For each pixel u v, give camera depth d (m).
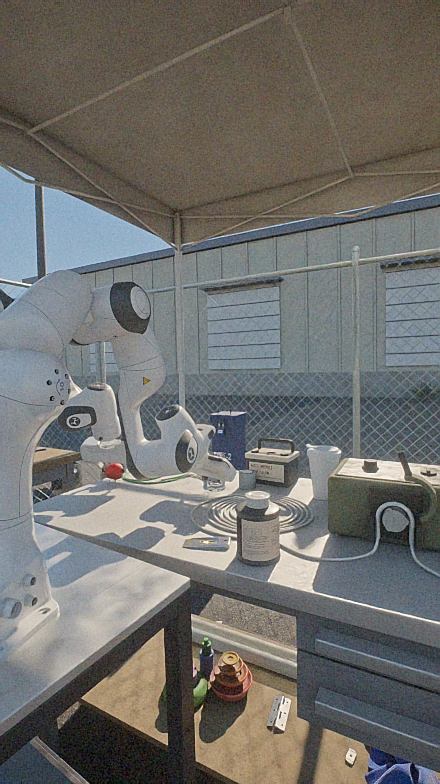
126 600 0.583
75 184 1.943
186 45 1.486
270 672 1.200
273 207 2.401
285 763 0.913
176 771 0.641
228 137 2.022
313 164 2.144
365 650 0.613
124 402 0.925
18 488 0.533
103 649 0.488
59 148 1.853
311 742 0.964
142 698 1.111
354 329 2.525
